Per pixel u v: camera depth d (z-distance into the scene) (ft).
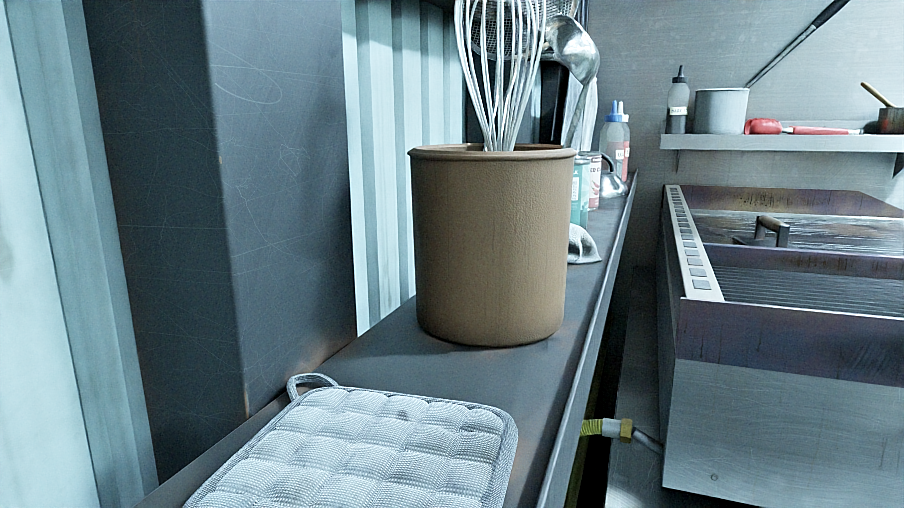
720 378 2.141
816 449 2.080
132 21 0.972
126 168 1.060
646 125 5.837
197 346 1.107
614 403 6.693
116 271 1.124
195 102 0.966
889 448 1.992
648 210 6.031
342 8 1.846
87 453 1.095
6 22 0.899
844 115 5.217
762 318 2.034
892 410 1.960
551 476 0.838
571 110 3.615
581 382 1.204
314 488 0.823
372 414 1.029
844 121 5.188
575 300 1.756
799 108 5.328
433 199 1.348
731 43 5.396
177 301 1.096
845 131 4.950
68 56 1.001
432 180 1.337
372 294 2.272
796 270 3.512
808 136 4.887
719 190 5.516
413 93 2.445
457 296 1.371
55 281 1.008
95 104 1.054
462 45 1.248
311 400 1.067
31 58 0.976
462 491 0.817
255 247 1.083
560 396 1.154
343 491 0.806
